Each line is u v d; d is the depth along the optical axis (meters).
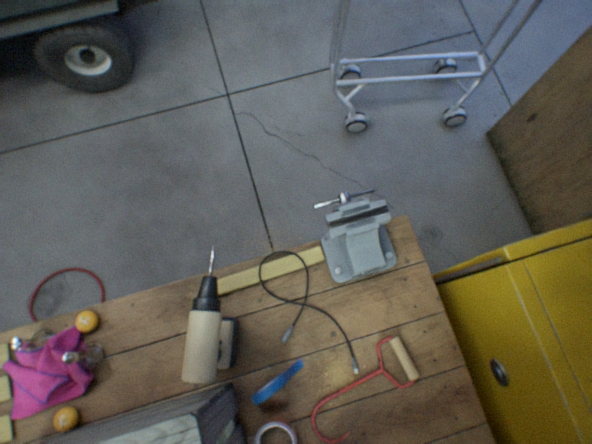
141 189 1.973
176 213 1.943
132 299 0.951
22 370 0.882
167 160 2.013
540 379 0.748
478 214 1.950
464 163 2.018
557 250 0.762
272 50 2.180
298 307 0.949
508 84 2.135
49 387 0.877
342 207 0.881
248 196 1.967
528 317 0.731
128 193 1.967
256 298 0.954
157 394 0.899
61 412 0.857
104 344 0.925
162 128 2.058
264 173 1.998
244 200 1.961
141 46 2.182
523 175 1.870
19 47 2.176
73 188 1.972
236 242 1.908
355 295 0.957
